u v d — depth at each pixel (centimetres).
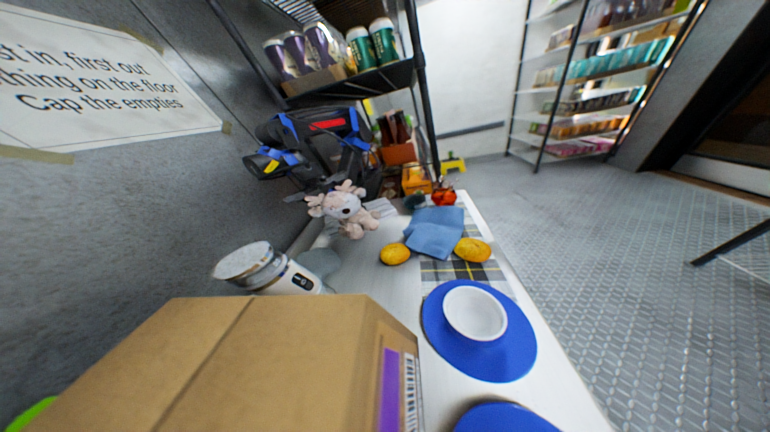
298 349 12.1
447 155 263.9
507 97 204.2
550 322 81.8
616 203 133.6
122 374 13.5
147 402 11.4
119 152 26.2
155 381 12.5
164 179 30.1
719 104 117.3
